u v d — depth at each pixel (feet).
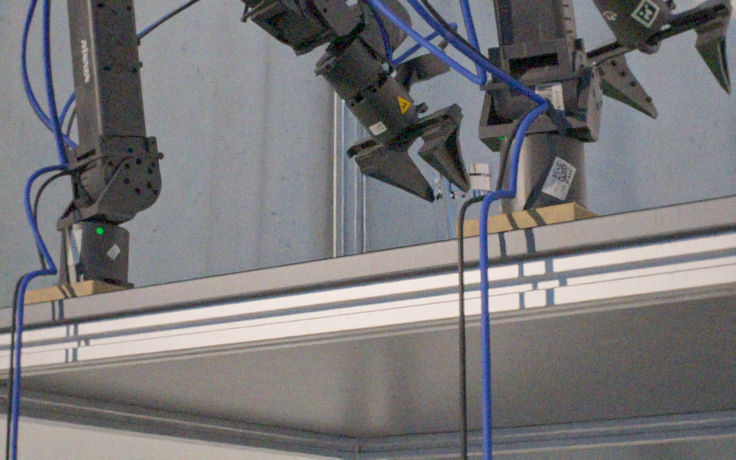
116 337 3.790
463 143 7.253
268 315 3.510
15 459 3.704
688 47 6.689
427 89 7.510
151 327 3.697
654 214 2.915
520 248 3.079
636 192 6.602
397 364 4.622
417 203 7.405
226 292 3.525
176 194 6.446
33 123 5.820
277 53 7.348
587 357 4.501
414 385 5.123
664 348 4.340
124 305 3.716
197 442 6.062
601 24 6.967
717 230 2.863
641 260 2.948
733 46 6.547
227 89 6.891
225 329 3.549
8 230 5.638
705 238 2.874
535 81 3.313
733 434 5.926
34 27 5.896
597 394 5.415
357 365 4.641
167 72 6.554
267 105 7.209
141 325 3.712
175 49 6.618
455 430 6.685
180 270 6.369
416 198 7.415
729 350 4.394
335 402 5.609
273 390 5.254
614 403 5.704
